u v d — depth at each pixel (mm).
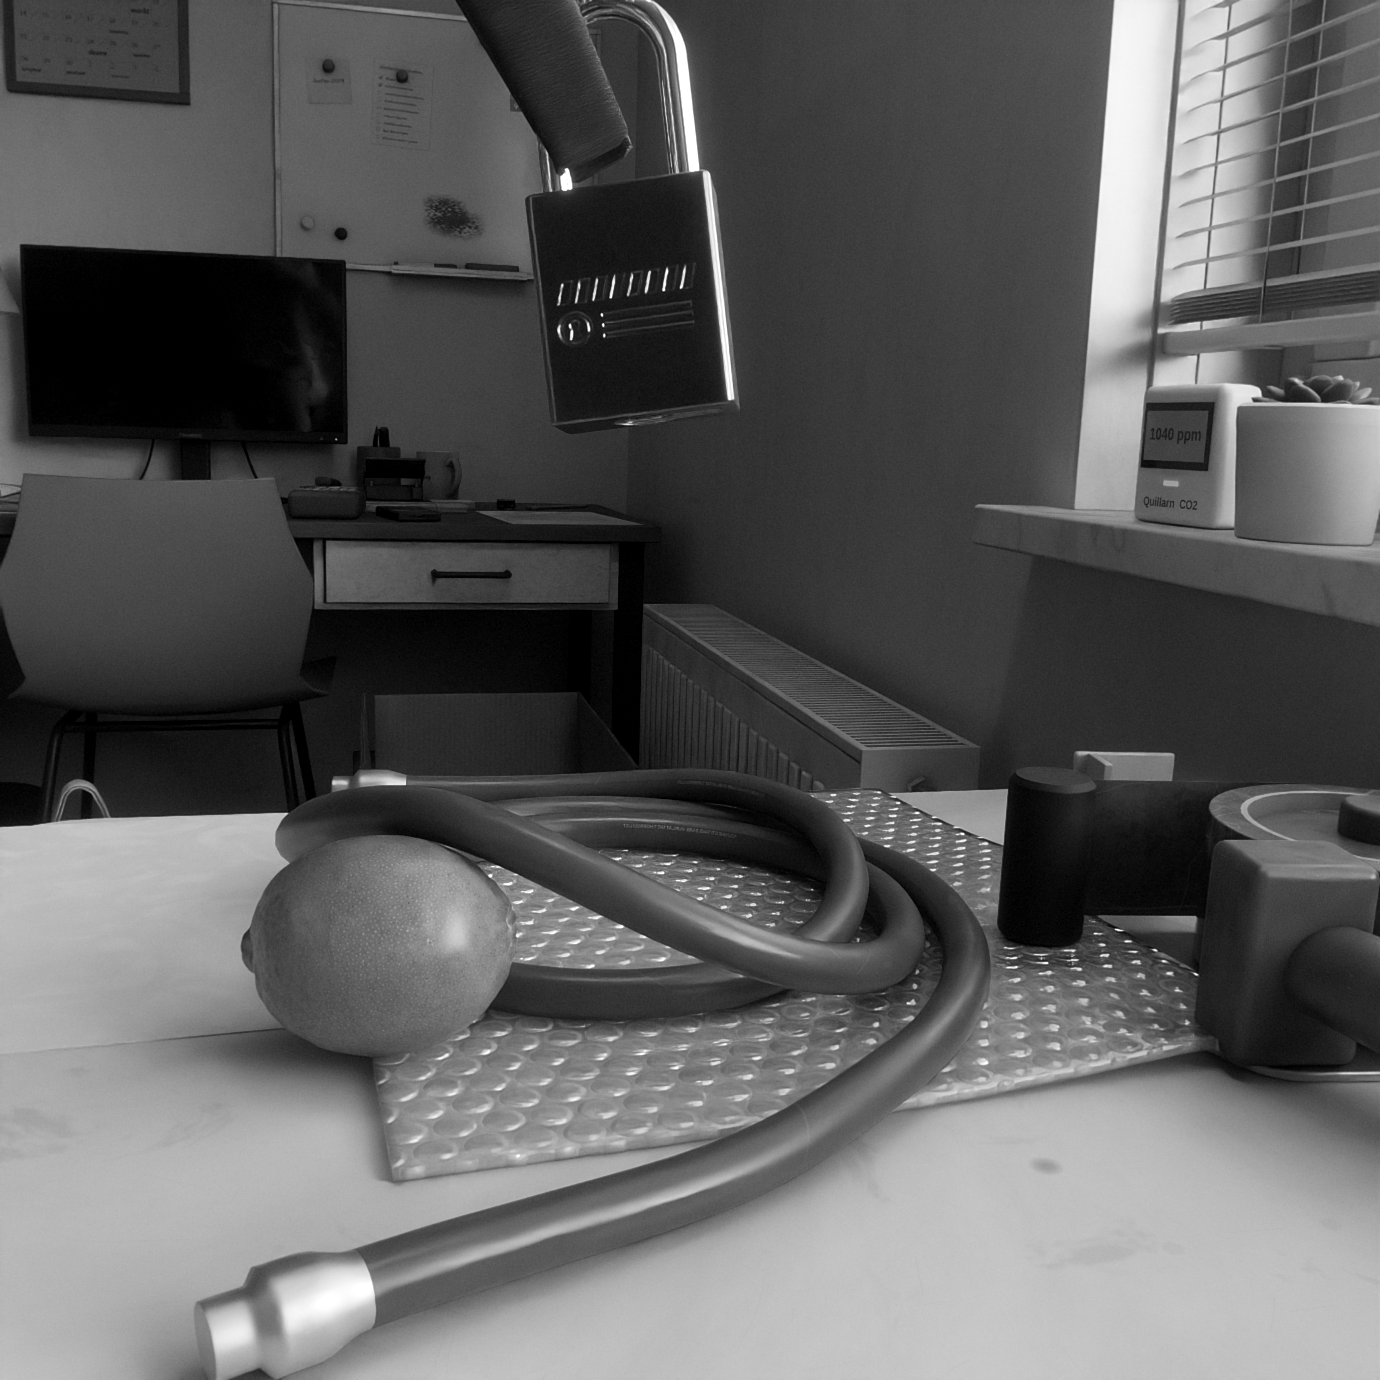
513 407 2571
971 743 1056
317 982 317
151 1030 359
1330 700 709
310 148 2388
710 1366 237
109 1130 308
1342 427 664
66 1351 234
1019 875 430
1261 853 353
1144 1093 344
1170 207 941
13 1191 282
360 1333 242
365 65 2383
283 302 2319
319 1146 305
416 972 319
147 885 470
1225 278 960
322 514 1983
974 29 1114
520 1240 251
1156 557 765
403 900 322
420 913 322
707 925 336
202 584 1847
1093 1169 307
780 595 1668
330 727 2604
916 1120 327
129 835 525
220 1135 308
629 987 363
